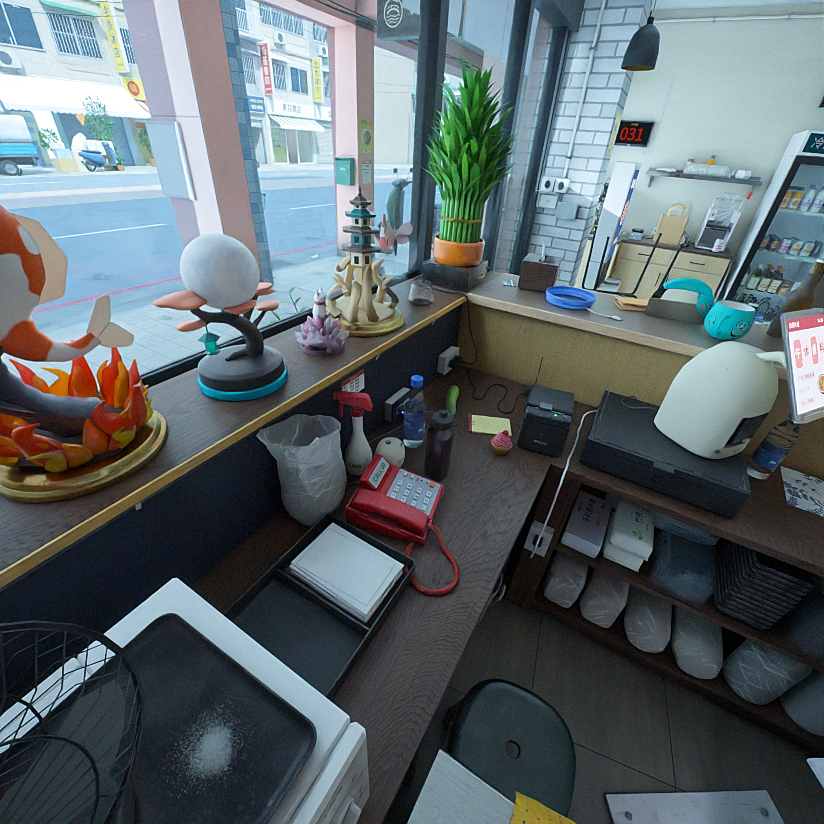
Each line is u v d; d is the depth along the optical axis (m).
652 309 1.382
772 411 1.188
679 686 1.412
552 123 2.499
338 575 0.794
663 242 3.980
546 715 0.925
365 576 0.796
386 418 1.291
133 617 0.480
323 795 0.358
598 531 1.352
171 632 0.465
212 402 0.800
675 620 1.439
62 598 0.578
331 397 1.003
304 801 0.355
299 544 0.863
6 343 0.517
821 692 1.166
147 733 0.384
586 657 1.481
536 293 1.535
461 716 0.916
